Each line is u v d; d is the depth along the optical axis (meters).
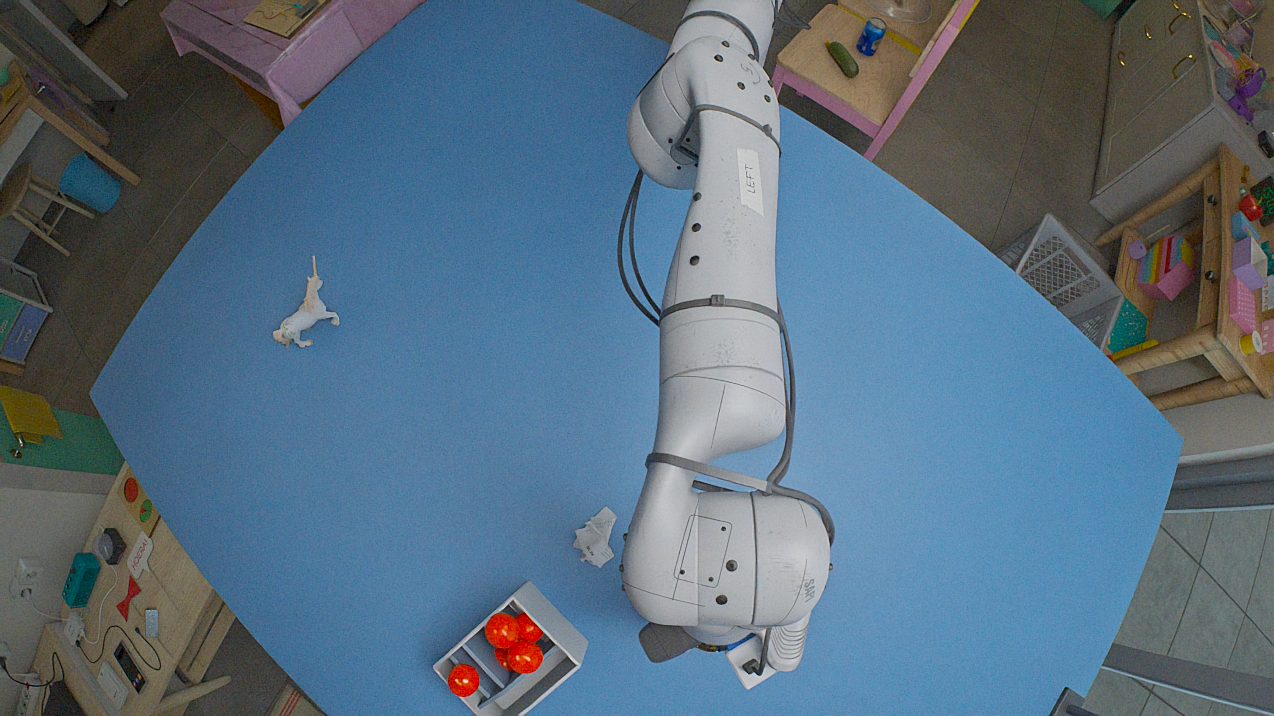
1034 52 2.014
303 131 0.862
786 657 0.344
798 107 1.848
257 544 0.679
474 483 0.710
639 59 0.892
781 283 0.783
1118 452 0.716
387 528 0.692
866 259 0.795
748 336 0.263
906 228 0.811
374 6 1.160
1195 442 1.058
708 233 0.283
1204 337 0.927
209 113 1.890
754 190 0.294
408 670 0.642
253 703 1.307
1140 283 1.456
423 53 0.904
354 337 0.761
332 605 0.662
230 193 0.832
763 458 0.721
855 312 0.773
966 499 0.703
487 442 0.724
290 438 0.721
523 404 0.737
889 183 0.832
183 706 1.156
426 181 0.827
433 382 0.744
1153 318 1.501
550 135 0.848
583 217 0.808
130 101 1.957
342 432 0.725
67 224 1.771
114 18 2.207
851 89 1.331
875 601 0.670
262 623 0.649
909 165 1.794
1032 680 0.627
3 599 0.728
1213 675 0.664
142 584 0.975
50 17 1.900
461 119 0.859
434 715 0.627
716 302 0.263
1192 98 1.167
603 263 0.789
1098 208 1.765
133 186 1.805
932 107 1.874
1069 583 0.664
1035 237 1.288
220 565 0.668
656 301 0.775
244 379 0.743
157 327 0.765
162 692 0.917
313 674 0.633
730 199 0.287
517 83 0.878
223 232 0.811
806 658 0.651
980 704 0.622
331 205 0.819
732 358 0.257
